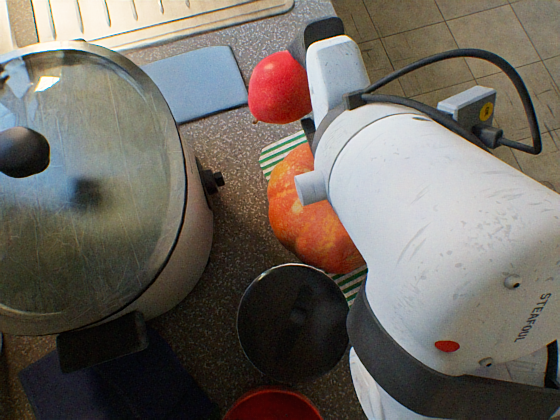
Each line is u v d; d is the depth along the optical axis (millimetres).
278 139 546
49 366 462
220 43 590
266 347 331
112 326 333
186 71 572
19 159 282
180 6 614
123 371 460
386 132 175
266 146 543
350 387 459
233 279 493
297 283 345
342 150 193
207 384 459
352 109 206
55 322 300
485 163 138
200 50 584
